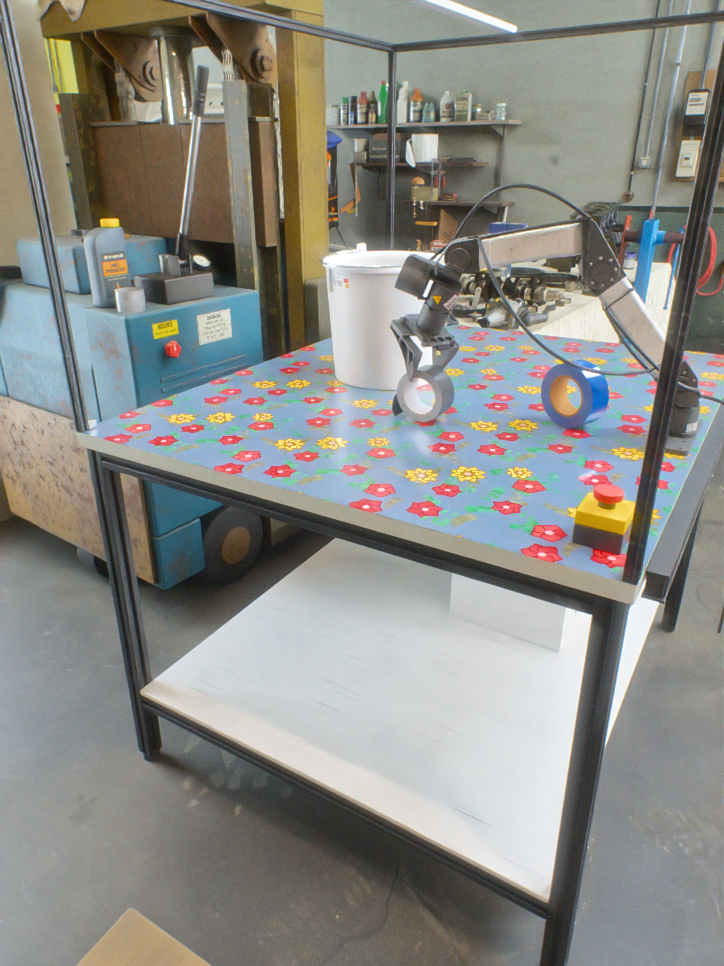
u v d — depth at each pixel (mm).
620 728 1889
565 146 5286
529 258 1288
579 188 5336
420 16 5504
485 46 5335
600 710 1025
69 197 2918
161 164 2378
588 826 1127
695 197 729
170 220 2443
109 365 1975
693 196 729
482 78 5423
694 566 2623
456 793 1415
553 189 5434
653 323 1294
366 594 2051
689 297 764
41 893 1484
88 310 1949
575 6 4950
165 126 2308
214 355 2130
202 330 2067
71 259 2084
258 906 1451
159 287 1979
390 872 1516
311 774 1459
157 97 2553
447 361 1450
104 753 1819
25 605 2417
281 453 1325
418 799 1402
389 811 1377
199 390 1683
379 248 6381
